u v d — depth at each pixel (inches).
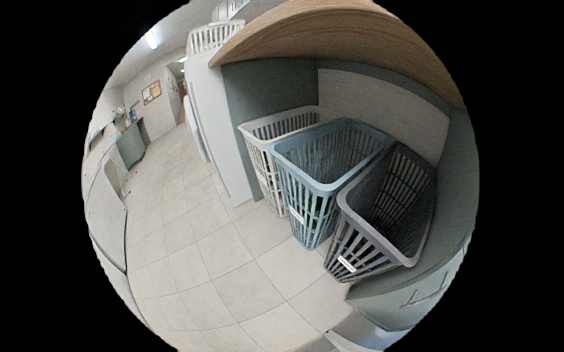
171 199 43.68
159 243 29.83
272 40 7.48
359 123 24.16
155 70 63.61
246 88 22.55
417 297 3.17
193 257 28.24
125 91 44.68
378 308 8.67
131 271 17.25
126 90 45.30
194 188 47.00
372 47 5.20
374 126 24.30
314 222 26.12
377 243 9.17
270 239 32.19
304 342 12.30
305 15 2.57
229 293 22.24
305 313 18.42
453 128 5.31
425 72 3.16
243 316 18.11
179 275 23.61
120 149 54.73
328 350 8.76
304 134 20.88
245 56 14.38
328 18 2.52
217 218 37.29
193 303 18.45
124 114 58.96
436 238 4.85
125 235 28.32
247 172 33.48
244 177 35.48
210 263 27.51
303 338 13.30
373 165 14.42
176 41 44.87
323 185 13.01
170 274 23.11
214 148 26.94
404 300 4.49
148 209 40.13
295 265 27.04
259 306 20.25
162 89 86.00
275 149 18.93
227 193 34.83
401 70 8.75
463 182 2.57
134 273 17.47
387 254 8.34
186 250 29.52
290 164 15.60
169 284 20.63
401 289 5.13
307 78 27.98
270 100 26.78
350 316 15.51
